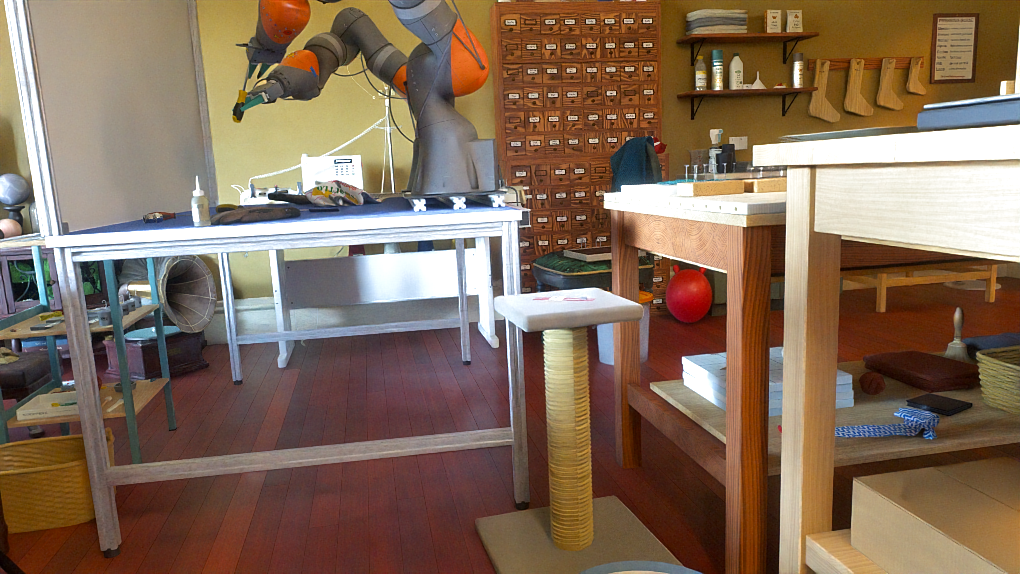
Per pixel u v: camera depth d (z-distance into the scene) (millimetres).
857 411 1716
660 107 4139
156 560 1736
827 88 4504
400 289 3870
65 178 1733
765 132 4473
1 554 1547
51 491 1904
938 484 1178
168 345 3377
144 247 1653
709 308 3975
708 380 1826
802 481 1267
